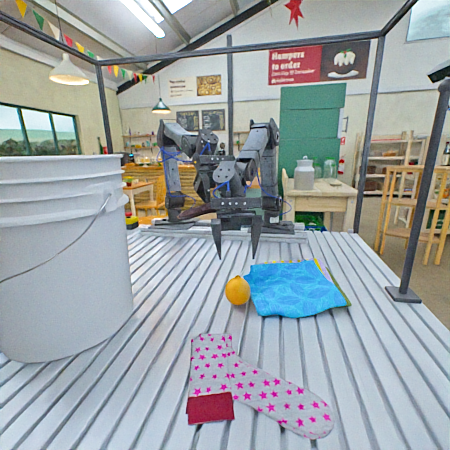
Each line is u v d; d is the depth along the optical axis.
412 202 2.689
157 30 5.159
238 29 6.125
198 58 6.480
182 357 0.461
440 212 3.284
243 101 6.564
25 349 0.442
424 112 5.875
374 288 0.674
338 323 0.542
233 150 6.963
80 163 0.403
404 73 5.741
